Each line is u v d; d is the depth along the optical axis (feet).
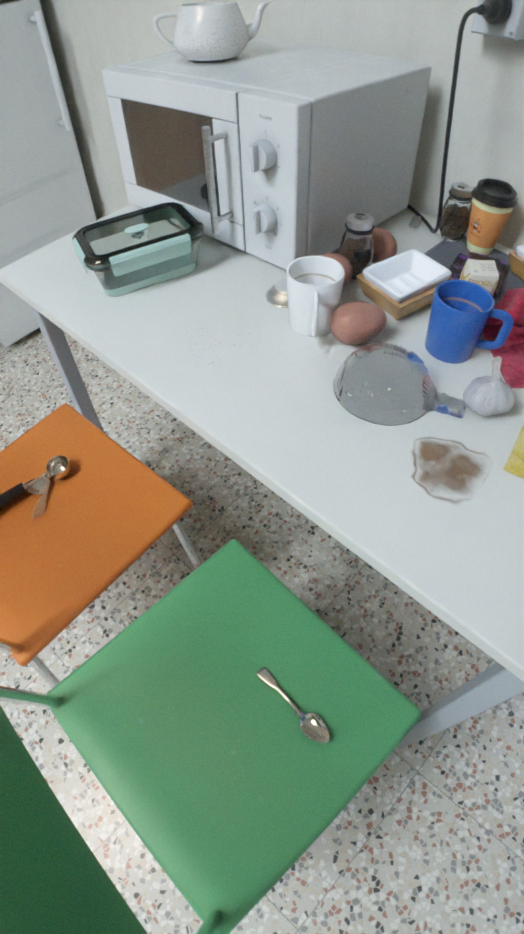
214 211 2.403
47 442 3.171
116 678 2.268
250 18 2.949
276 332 2.279
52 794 1.476
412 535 1.627
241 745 2.079
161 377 2.121
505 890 2.721
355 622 3.887
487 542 1.598
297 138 1.934
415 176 2.950
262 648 2.344
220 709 2.176
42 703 2.046
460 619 1.447
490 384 1.820
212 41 2.231
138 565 4.248
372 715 2.135
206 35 2.211
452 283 2.035
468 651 3.695
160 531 2.758
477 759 3.218
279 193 2.200
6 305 5.599
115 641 2.378
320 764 2.020
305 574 4.155
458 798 3.074
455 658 3.669
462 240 2.773
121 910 1.251
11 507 2.872
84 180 5.411
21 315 5.834
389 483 1.755
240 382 2.085
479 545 1.593
